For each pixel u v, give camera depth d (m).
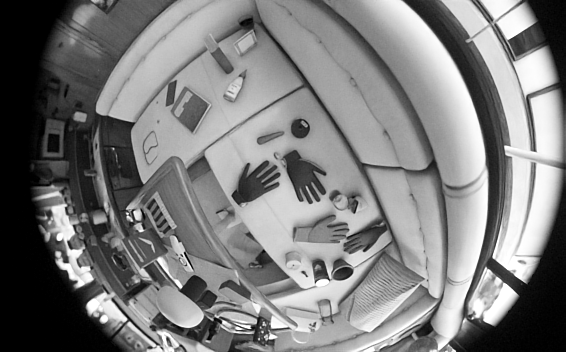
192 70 0.697
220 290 0.302
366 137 0.487
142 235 0.306
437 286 0.236
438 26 0.117
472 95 0.124
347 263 0.567
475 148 0.117
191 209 0.381
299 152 0.663
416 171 0.321
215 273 0.373
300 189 0.651
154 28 0.333
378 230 0.602
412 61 0.157
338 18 0.295
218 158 0.663
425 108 0.178
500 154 0.085
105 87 0.294
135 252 0.212
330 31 0.317
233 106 0.678
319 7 0.299
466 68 0.111
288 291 0.650
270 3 0.477
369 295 0.455
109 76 0.310
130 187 0.837
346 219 0.639
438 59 0.127
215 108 0.678
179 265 0.363
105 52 0.457
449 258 0.170
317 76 0.560
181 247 0.365
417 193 0.320
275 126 0.670
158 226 0.375
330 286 0.606
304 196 0.649
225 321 0.325
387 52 0.189
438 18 0.105
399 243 0.594
